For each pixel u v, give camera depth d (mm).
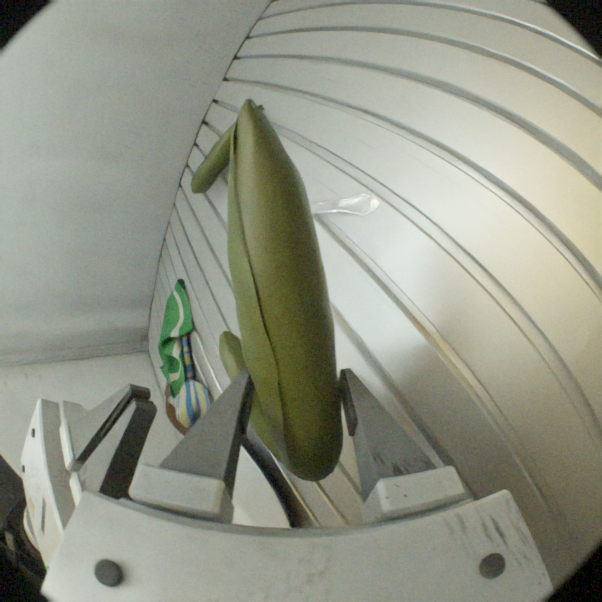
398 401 172
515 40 65
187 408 416
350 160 188
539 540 68
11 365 439
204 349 421
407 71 137
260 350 80
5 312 377
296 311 73
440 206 141
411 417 166
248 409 91
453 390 140
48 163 276
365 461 69
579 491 60
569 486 67
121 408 75
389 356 175
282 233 67
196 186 336
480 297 128
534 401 100
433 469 58
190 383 425
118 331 702
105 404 78
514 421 108
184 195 475
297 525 265
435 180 141
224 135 278
